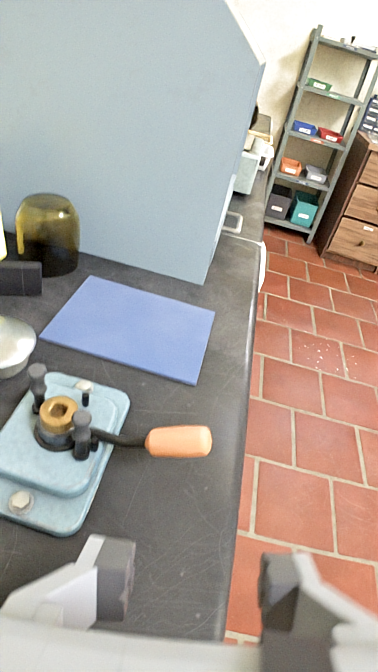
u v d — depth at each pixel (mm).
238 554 1010
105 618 100
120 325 419
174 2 337
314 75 2403
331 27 2211
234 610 895
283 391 1536
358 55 2215
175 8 340
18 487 256
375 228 2392
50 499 255
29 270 410
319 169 2679
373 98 2286
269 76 2462
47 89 407
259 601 110
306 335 1869
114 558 104
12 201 502
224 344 436
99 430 275
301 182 2512
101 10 351
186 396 365
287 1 2171
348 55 2287
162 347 405
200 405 360
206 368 400
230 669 61
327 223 2652
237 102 383
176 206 464
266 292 2111
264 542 1049
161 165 438
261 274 642
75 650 62
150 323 432
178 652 64
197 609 228
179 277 524
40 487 251
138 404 346
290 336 1839
